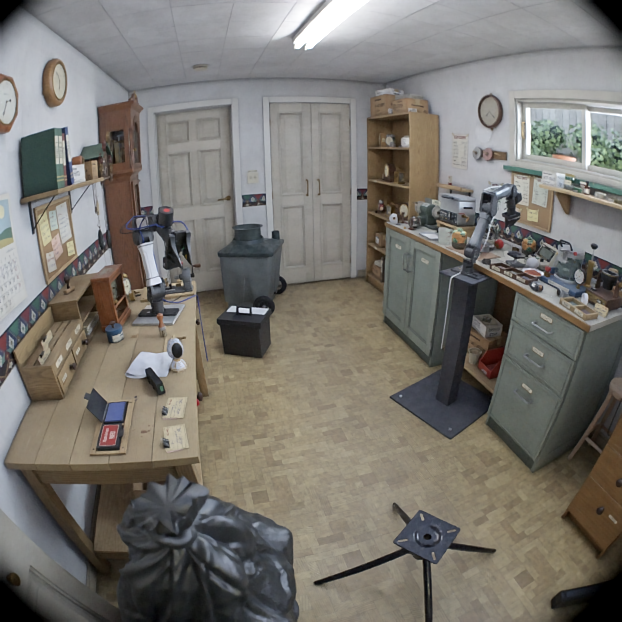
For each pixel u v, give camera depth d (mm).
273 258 3368
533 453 1528
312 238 4074
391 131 3663
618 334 1353
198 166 3556
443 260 2281
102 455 853
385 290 3136
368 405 2234
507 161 2193
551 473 1508
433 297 2416
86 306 1554
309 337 3069
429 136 2886
